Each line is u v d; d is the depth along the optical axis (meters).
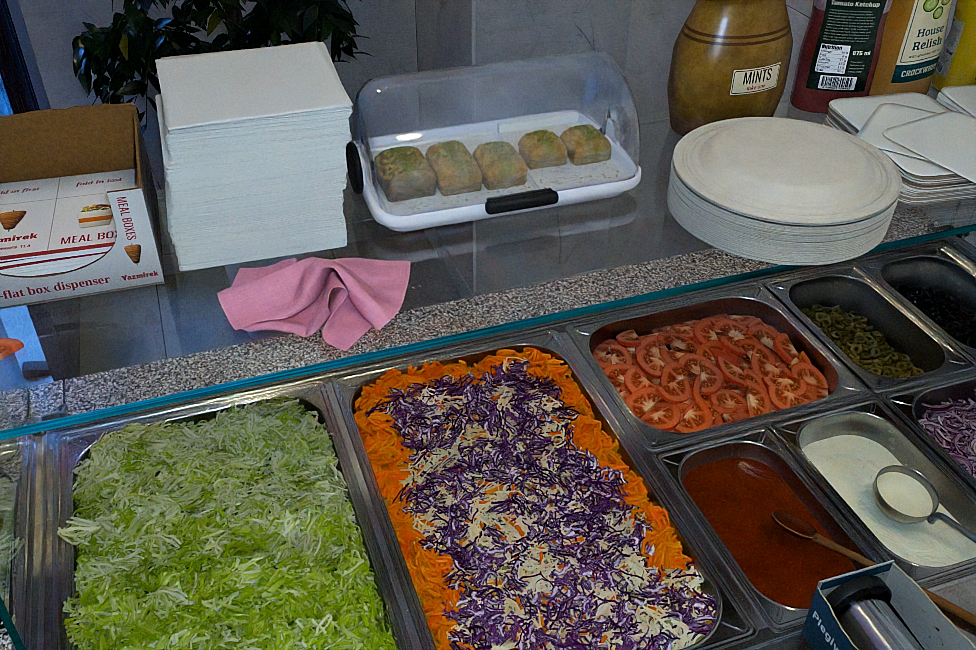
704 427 1.217
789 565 1.055
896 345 1.405
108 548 1.038
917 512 1.109
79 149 0.991
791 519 1.074
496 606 0.998
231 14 2.281
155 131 2.763
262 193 0.907
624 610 0.995
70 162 0.996
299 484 1.102
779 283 1.445
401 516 1.085
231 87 0.911
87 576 1.006
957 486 1.118
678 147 1.033
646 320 1.387
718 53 1.084
